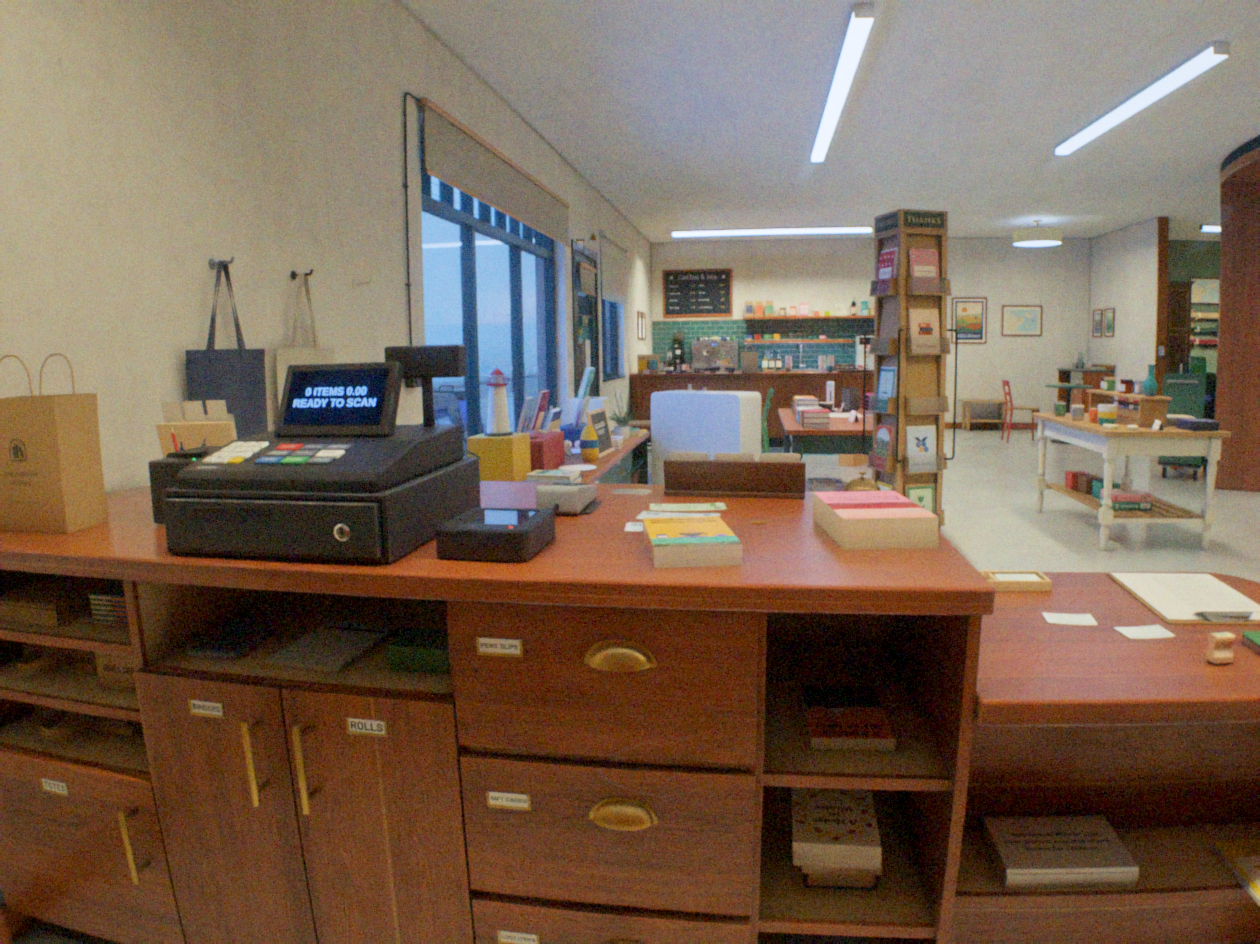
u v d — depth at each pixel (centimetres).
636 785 113.4
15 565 124.8
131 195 187.2
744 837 111.9
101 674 137.4
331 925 125.9
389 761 119.3
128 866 132.1
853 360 1171.5
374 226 322.8
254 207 240.4
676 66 434.3
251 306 241.1
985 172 695.5
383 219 330.7
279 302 256.5
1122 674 107.5
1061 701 100.8
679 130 569.8
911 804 135.0
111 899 134.2
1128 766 121.4
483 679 114.9
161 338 201.0
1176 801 120.8
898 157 648.2
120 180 182.9
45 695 132.7
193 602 140.8
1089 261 1099.8
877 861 119.2
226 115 223.4
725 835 112.3
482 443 400.7
